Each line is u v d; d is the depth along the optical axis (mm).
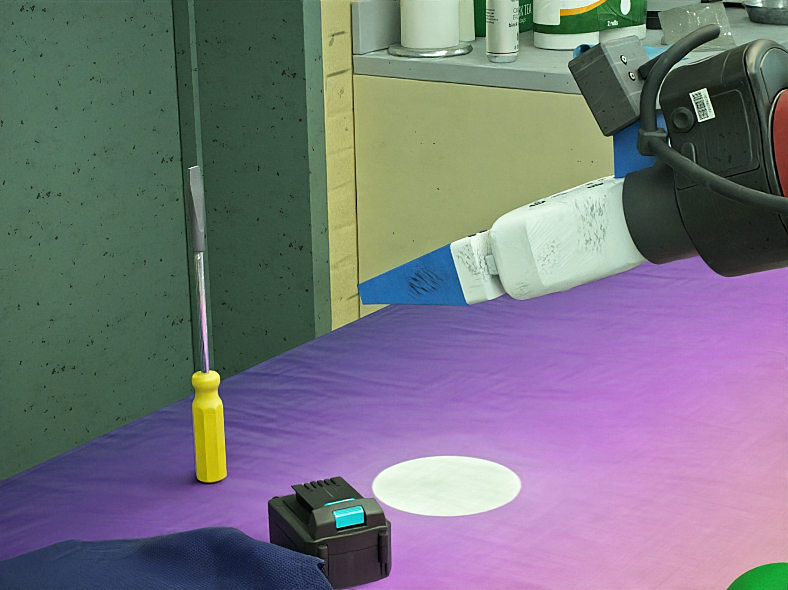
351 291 2969
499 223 798
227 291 2986
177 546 1384
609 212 802
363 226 2939
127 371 2911
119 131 2805
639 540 1432
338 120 2859
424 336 1976
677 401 1750
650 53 2743
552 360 1884
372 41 2871
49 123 2668
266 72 2807
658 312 2045
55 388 2768
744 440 1643
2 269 2629
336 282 2926
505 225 794
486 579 1368
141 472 1600
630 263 809
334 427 1701
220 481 1574
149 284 2926
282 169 2842
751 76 758
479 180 2777
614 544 1425
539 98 2672
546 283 790
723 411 1720
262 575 1336
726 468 1577
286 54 2774
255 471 1596
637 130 813
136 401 2942
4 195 2609
